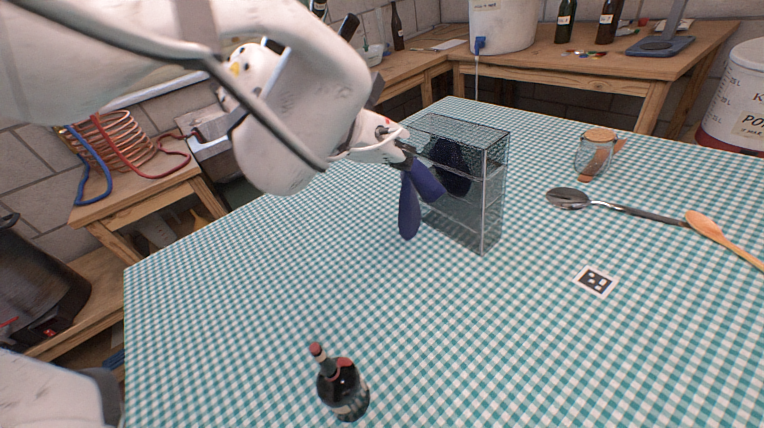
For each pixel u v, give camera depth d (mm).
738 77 936
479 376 443
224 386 508
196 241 839
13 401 185
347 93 225
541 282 538
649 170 700
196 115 1577
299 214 840
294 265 692
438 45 1785
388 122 395
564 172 754
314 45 184
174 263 784
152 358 578
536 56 1309
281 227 811
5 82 118
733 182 625
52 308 1141
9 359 186
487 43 1420
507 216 677
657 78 992
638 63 1050
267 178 247
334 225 773
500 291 540
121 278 1338
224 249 787
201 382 521
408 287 585
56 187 1388
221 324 606
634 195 651
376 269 635
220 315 624
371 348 507
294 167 247
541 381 423
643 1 1360
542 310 499
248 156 242
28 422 187
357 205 819
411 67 1556
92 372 228
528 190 729
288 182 255
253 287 665
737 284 471
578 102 1786
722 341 418
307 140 237
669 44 1075
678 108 1390
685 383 391
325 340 535
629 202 639
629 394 393
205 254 787
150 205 1117
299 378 493
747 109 933
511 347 465
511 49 1403
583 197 668
